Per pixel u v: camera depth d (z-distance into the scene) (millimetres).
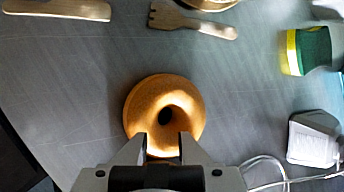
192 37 361
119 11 317
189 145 237
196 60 368
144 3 328
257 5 398
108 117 330
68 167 316
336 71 504
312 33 419
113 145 337
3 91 274
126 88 334
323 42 434
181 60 359
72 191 152
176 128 331
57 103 302
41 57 288
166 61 350
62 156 312
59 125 306
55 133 305
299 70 425
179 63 358
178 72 359
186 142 243
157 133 314
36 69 287
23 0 262
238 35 390
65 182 317
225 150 408
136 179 147
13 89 279
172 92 313
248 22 395
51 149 305
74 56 303
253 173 440
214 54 378
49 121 301
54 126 304
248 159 422
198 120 332
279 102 442
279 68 432
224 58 385
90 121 321
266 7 406
